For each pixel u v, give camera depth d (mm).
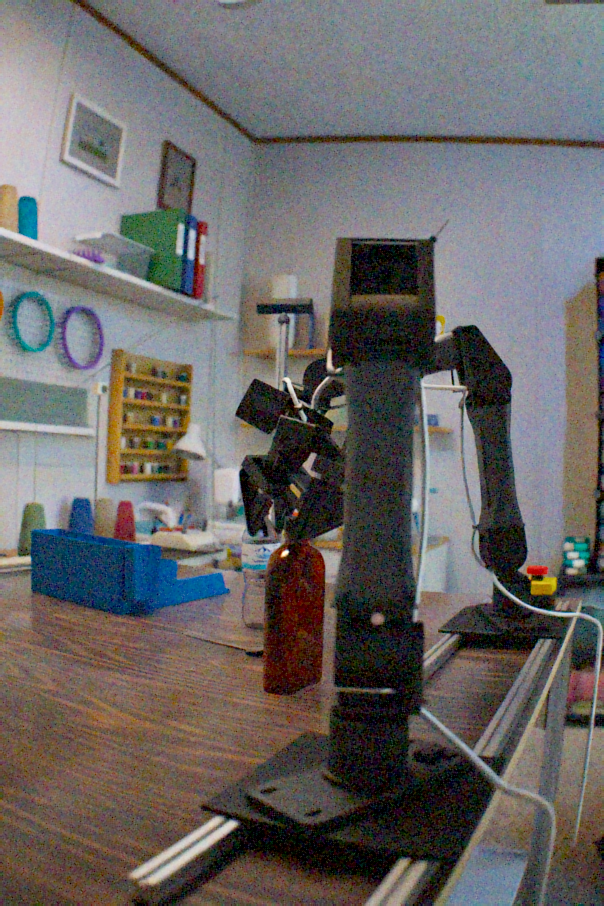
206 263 3118
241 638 1072
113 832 441
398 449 584
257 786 485
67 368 2507
